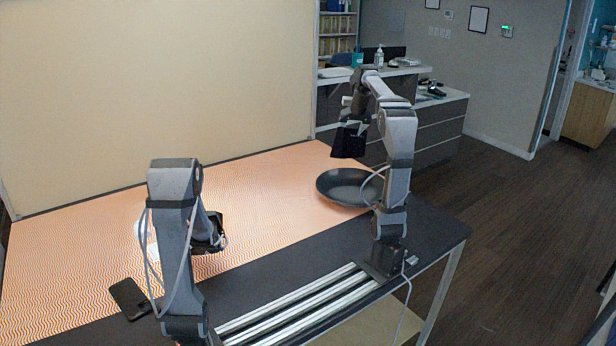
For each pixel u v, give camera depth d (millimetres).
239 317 787
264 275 942
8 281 831
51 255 953
